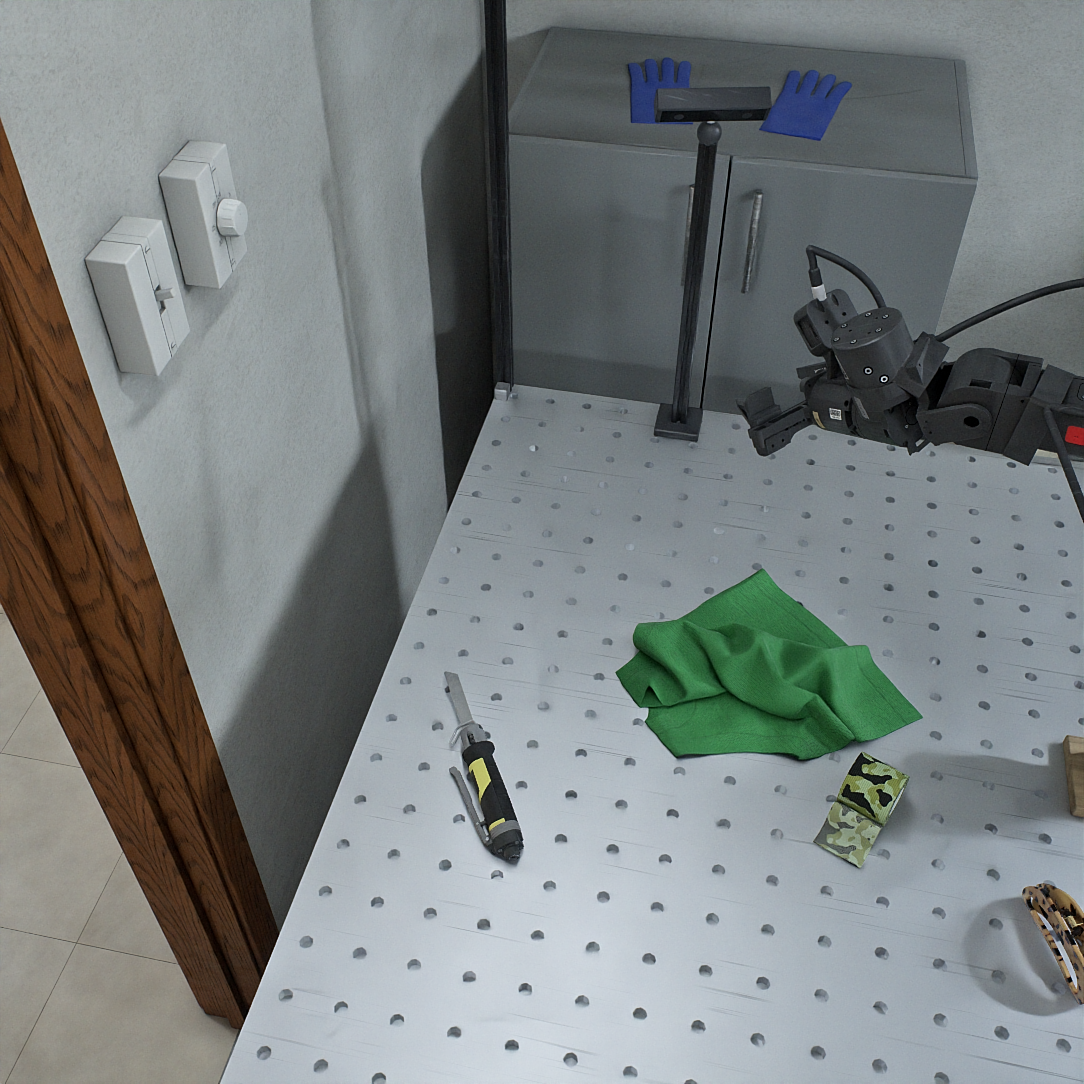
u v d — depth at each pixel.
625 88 1.869
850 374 0.986
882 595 1.380
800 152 1.718
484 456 1.555
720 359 1.951
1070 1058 1.004
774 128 1.768
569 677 1.295
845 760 1.218
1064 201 2.085
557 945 1.076
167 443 1.140
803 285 1.823
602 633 1.339
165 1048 1.744
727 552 1.430
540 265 1.894
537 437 1.582
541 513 1.478
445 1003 1.038
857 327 0.989
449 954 1.070
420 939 1.081
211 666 1.321
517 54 2.100
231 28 1.147
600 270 1.878
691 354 1.502
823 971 1.059
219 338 1.220
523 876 1.125
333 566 1.700
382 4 1.562
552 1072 0.997
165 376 1.116
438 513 2.296
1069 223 2.112
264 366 1.347
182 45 1.058
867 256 1.767
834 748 1.226
